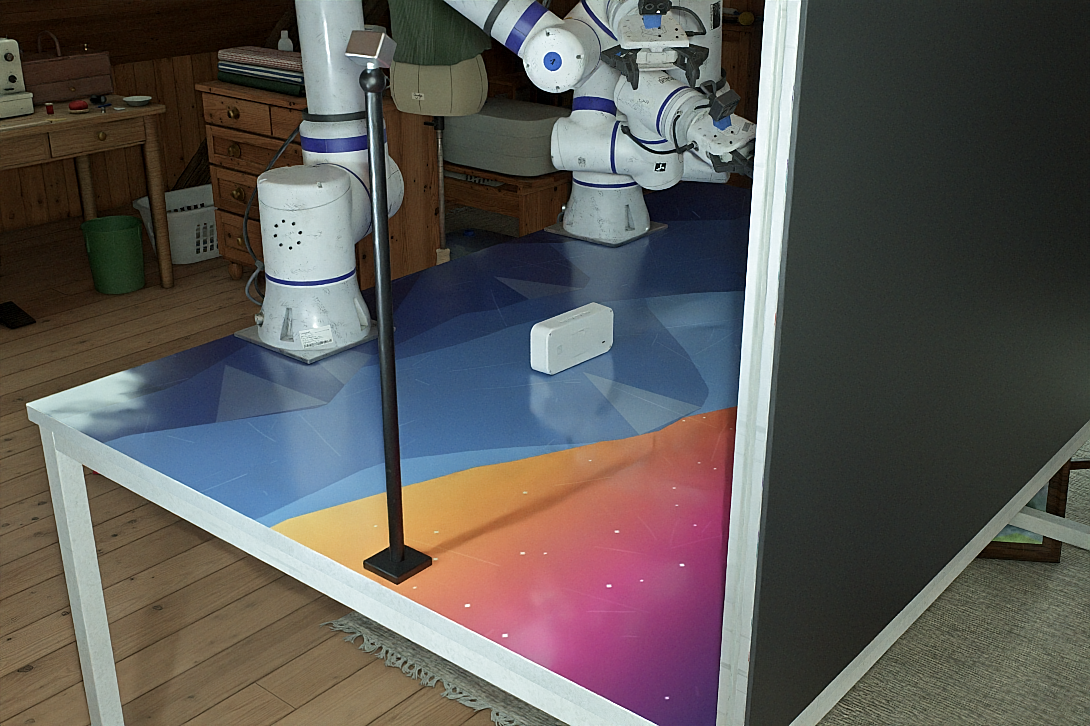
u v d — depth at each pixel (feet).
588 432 6.013
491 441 5.919
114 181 20.316
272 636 9.225
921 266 3.891
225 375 6.664
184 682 8.710
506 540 5.064
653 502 5.363
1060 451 5.935
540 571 4.845
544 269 8.381
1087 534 9.229
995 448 5.012
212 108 15.895
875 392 3.853
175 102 20.827
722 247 8.859
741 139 6.836
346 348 7.004
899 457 4.166
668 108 7.043
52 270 17.341
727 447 5.863
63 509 6.473
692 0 8.031
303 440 5.926
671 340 7.157
